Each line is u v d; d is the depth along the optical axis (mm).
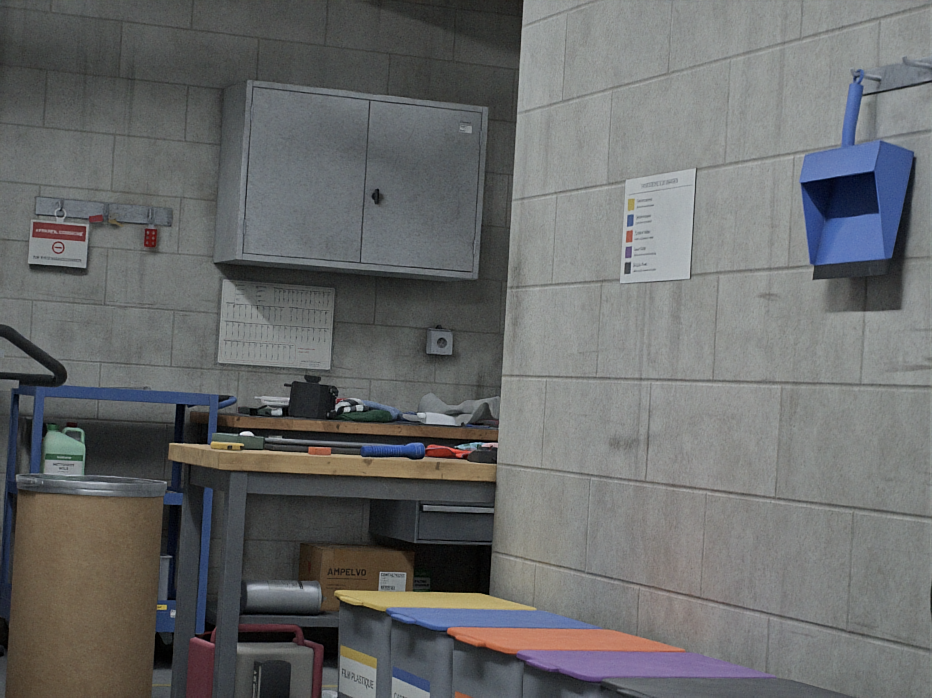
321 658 4863
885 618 3344
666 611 4029
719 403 3890
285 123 7364
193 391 7550
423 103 7554
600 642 3893
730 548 3817
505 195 8000
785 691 3342
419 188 7548
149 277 7492
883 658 3342
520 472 4713
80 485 5834
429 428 7259
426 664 4094
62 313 7377
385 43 7823
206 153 7570
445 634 4043
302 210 7386
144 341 7485
